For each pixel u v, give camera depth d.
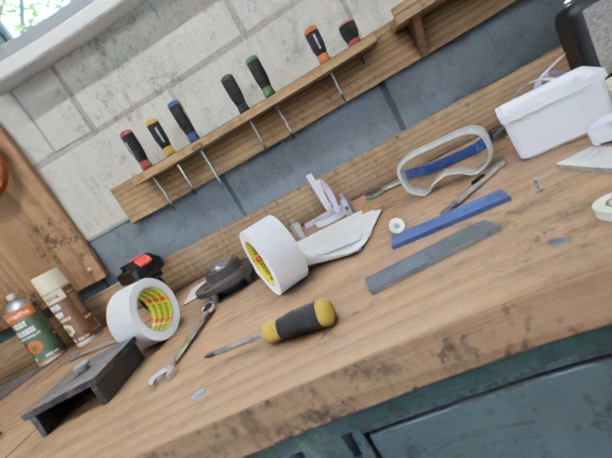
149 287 0.724
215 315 0.695
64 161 1.092
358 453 1.217
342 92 0.911
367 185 0.985
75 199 1.116
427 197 0.690
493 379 0.379
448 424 0.408
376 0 0.909
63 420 0.612
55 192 1.118
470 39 0.906
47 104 1.058
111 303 0.695
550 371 0.385
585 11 0.686
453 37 0.889
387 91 0.953
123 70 1.014
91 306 1.164
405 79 0.941
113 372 0.607
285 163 1.023
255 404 0.371
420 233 0.530
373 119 0.972
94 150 1.075
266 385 0.389
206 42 0.974
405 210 0.685
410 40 0.900
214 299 0.765
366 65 0.923
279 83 0.976
